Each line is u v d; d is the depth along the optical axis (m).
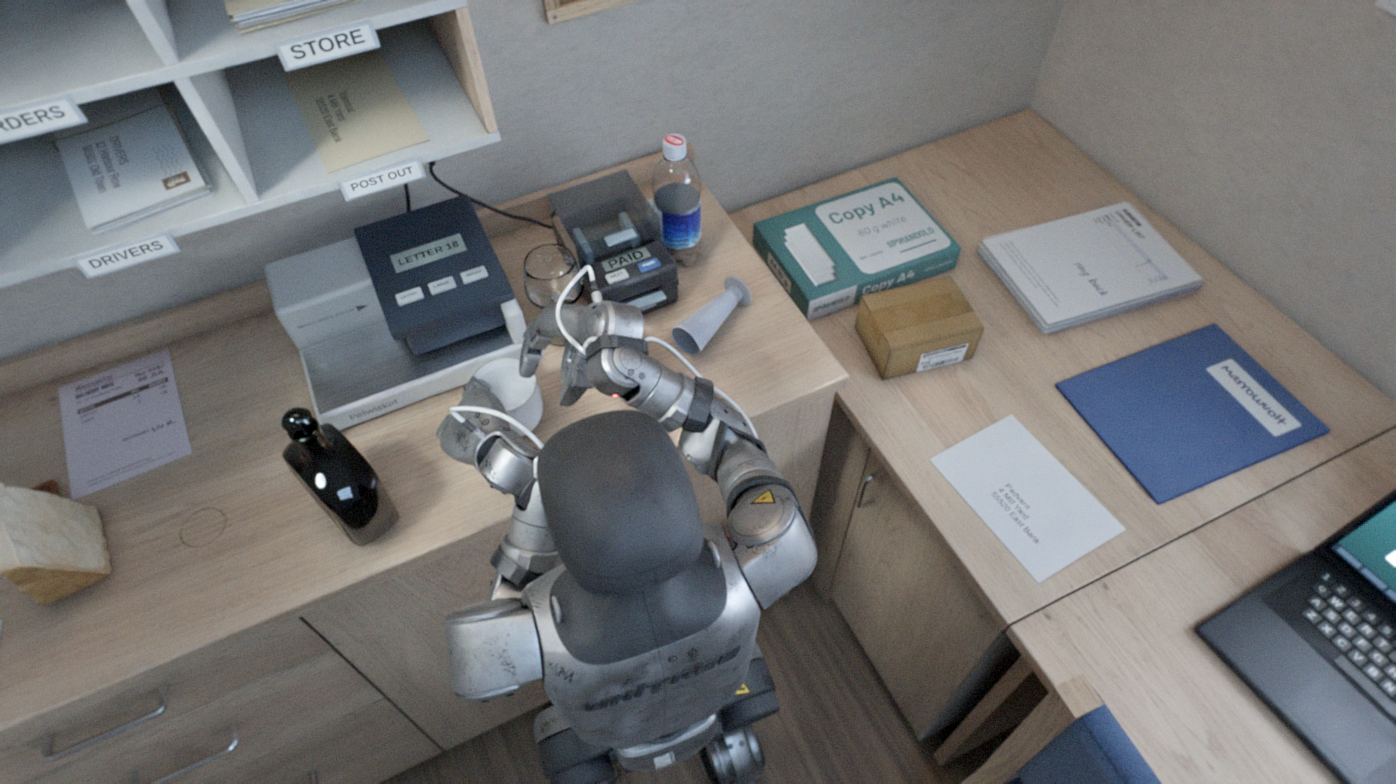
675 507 0.579
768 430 1.237
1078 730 0.882
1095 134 1.643
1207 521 1.184
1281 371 1.333
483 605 0.738
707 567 0.737
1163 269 1.436
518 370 1.122
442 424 1.022
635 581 0.576
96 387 1.197
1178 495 1.207
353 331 1.186
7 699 0.940
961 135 1.707
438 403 1.166
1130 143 1.576
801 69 1.427
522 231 1.369
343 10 0.760
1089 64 1.596
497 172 1.310
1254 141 1.359
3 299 1.122
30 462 1.126
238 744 1.232
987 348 1.377
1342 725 1.004
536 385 1.080
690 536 0.585
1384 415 1.280
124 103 0.916
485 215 1.323
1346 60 1.197
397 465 1.107
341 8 0.762
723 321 1.242
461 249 1.164
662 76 1.314
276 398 1.179
